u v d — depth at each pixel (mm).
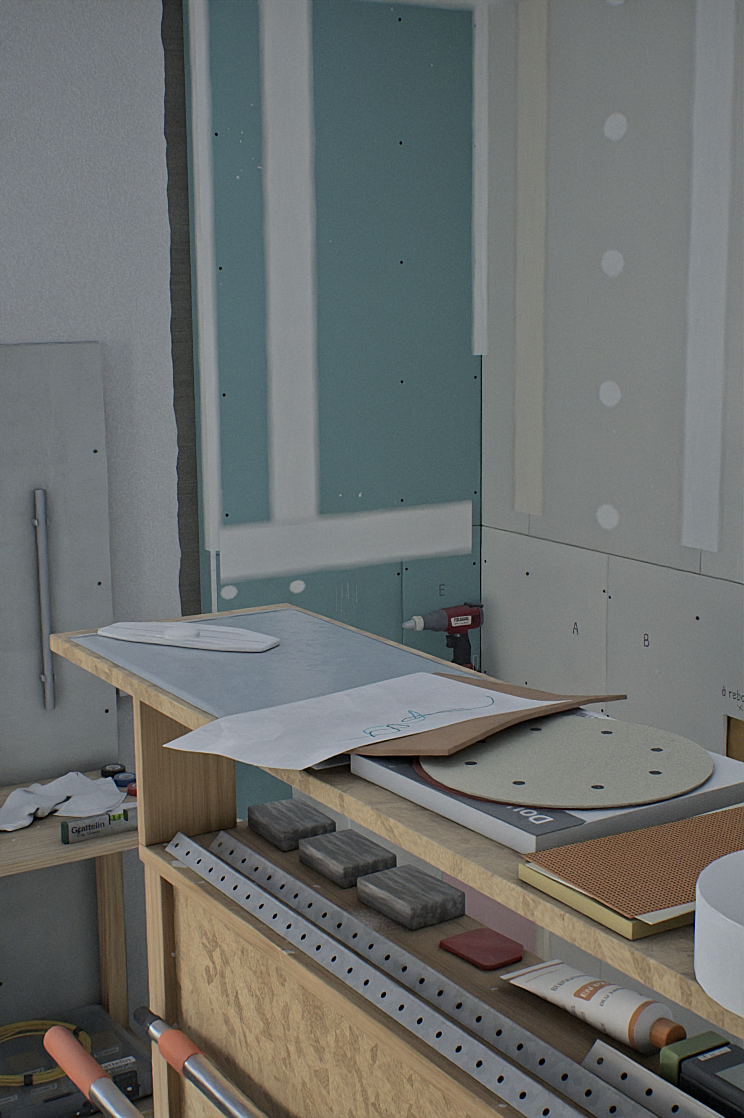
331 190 3630
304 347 3656
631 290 3421
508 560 3917
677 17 3214
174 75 3455
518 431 3824
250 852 1758
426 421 3866
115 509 3539
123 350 3490
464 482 3955
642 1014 1321
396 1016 1399
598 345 3535
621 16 3356
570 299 3602
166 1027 1784
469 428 3937
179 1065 1716
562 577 3737
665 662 3455
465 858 1068
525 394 3784
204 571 3651
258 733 1346
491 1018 1371
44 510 3357
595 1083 1256
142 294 3493
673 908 946
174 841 1812
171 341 3549
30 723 3441
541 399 3733
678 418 3337
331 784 1224
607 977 3754
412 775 1186
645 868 1006
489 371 3901
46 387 3342
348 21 3585
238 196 3510
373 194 3689
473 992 1450
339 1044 1501
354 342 3725
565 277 3609
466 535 3982
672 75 3244
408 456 3855
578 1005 1376
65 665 3463
